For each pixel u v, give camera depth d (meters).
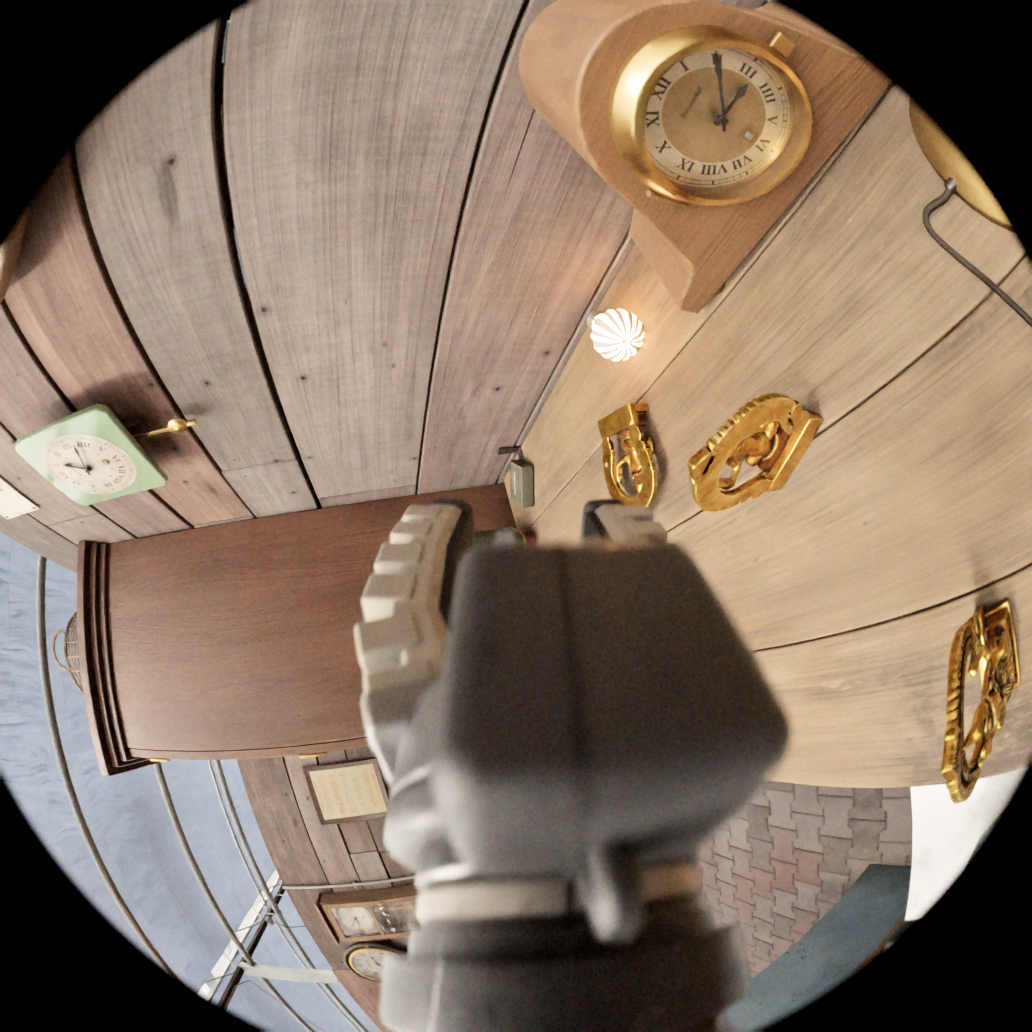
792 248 0.218
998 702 0.064
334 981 0.931
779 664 0.299
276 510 0.806
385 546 0.102
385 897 1.239
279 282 0.330
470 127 0.234
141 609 0.645
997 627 0.096
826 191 0.165
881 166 0.109
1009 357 0.080
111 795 0.903
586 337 0.533
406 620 0.077
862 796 0.697
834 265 0.189
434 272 0.388
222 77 0.107
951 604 0.144
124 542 0.678
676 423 0.401
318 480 0.744
